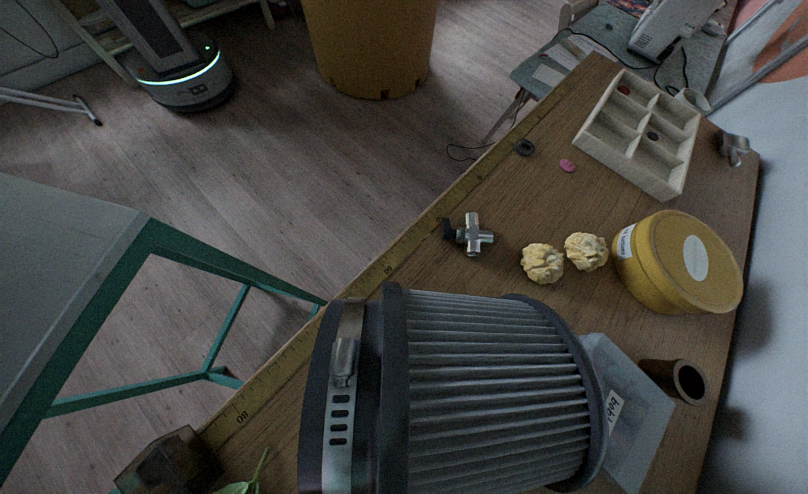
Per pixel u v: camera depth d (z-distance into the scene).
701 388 0.204
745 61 0.764
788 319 0.241
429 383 0.098
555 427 0.104
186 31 1.370
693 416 0.227
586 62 0.461
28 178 1.171
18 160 1.204
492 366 0.109
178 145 1.340
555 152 0.350
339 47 1.349
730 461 0.207
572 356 0.121
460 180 0.310
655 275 0.240
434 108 1.668
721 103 0.689
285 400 0.200
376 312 0.132
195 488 0.151
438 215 0.285
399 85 1.590
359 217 1.277
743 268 0.306
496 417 0.101
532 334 0.126
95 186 1.192
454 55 1.950
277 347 1.001
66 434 0.810
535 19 2.367
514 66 1.981
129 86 1.481
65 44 1.387
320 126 1.498
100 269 0.223
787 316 0.244
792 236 0.293
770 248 0.308
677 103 0.403
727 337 0.264
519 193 0.312
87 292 0.217
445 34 2.064
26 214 0.231
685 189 0.351
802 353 0.214
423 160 1.473
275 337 1.015
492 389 0.106
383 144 1.491
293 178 1.330
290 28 1.878
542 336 0.126
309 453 0.089
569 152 0.353
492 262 0.270
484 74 1.889
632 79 0.421
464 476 0.095
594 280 0.274
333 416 0.093
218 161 1.324
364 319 0.125
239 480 0.177
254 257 1.137
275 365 0.209
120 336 0.951
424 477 0.089
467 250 0.255
